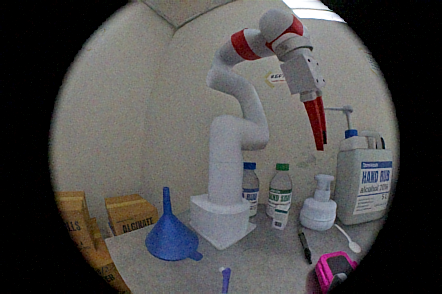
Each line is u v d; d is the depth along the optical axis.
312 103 0.146
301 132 0.392
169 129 0.743
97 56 0.353
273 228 0.241
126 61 0.636
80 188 0.384
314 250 0.125
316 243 0.142
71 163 0.334
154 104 0.899
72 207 0.158
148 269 0.089
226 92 0.351
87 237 0.166
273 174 0.435
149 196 0.847
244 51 0.200
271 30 0.117
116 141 0.717
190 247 0.157
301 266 0.099
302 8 0.371
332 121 0.327
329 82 0.321
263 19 0.110
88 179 0.463
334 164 0.318
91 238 0.188
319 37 0.303
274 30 0.113
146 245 0.136
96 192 0.513
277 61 0.438
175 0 0.534
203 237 0.210
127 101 0.769
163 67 0.944
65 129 0.277
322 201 0.214
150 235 0.151
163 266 0.106
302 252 0.132
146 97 0.951
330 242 0.126
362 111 0.243
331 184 0.317
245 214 0.218
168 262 0.119
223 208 0.219
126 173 0.803
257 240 0.200
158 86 0.916
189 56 0.750
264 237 0.208
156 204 0.791
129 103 0.792
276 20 0.097
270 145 0.448
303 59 0.111
